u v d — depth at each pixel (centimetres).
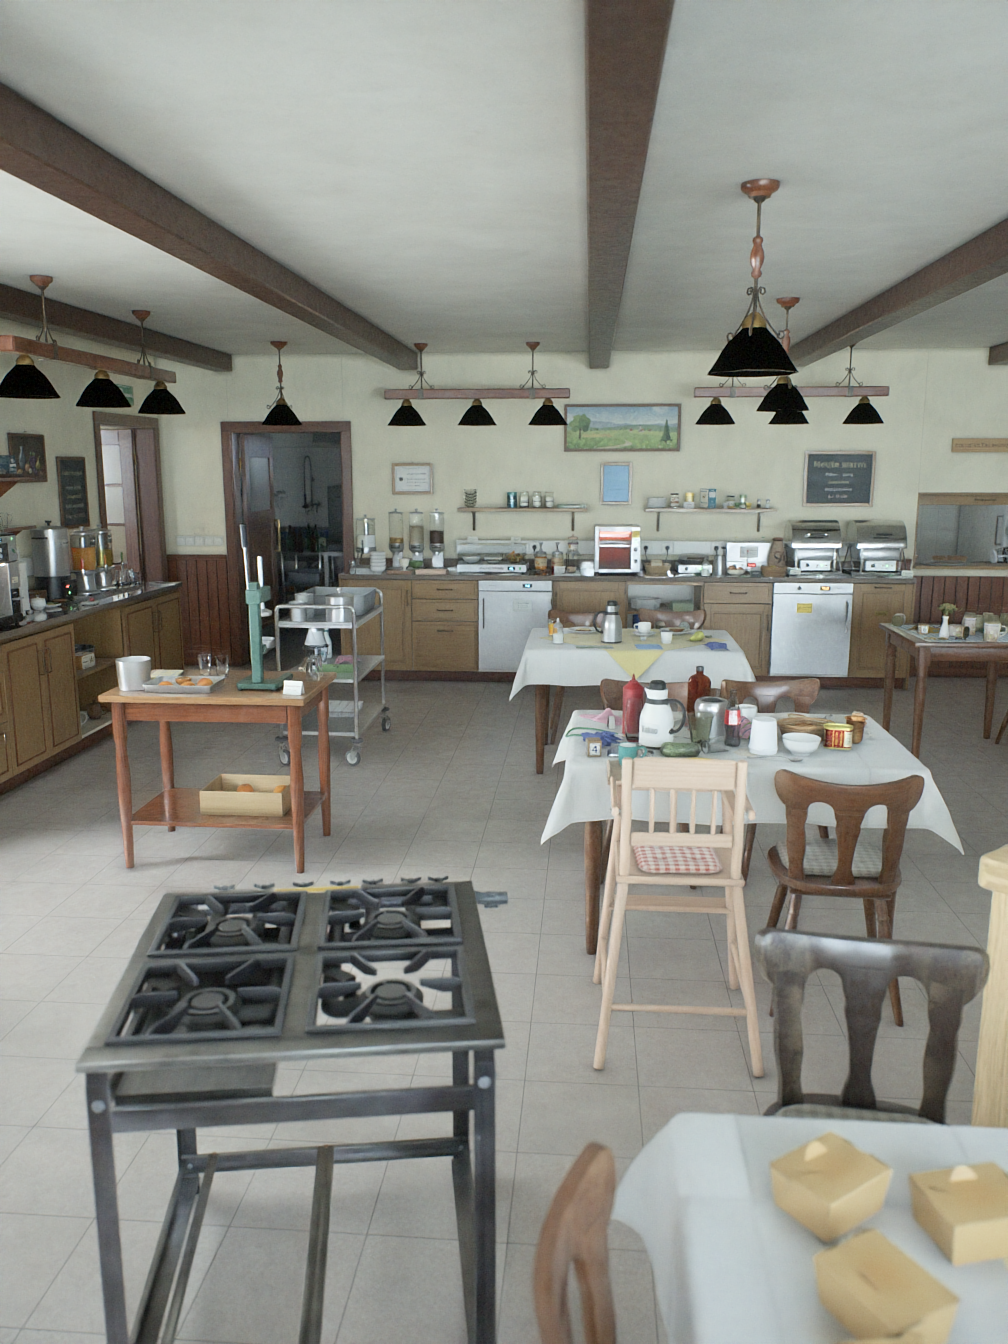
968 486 869.1
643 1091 303.2
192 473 921.1
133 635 723.8
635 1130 285.4
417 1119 290.3
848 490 876.7
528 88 265.9
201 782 600.0
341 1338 217.4
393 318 679.6
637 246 457.3
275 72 255.0
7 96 263.2
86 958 385.5
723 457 881.0
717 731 393.4
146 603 745.2
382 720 711.4
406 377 890.2
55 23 226.7
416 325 713.5
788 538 855.5
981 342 814.3
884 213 397.9
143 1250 241.9
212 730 718.1
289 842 504.2
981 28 229.6
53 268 507.1
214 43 237.5
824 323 705.0
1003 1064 230.1
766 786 362.3
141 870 469.4
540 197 373.8
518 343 818.7
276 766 631.8
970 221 411.0
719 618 845.2
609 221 349.1
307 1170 269.3
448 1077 310.3
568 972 374.5
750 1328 126.3
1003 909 225.9
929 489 872.2
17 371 508.7
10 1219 251.9
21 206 386.2
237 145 313.0
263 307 632.2
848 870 334.2
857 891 334.2
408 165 333.9
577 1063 317.5
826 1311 128.8
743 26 228.5
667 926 411.9
